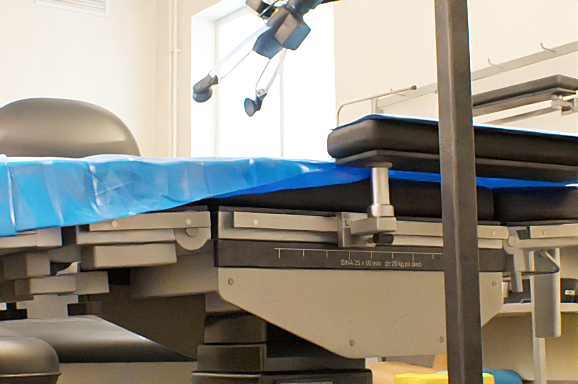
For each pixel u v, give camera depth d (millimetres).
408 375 3184
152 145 6827
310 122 5825
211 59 6642
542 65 4258
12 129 3494
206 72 6606
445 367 4301
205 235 1664
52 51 6500
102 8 6742
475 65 4565
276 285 1733
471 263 1460
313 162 1810
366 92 5149
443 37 1513
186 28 6635
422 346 1903
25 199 1480
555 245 2179
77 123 3586
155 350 2387
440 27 1521
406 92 4845
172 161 1649
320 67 5791
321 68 5783
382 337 1851
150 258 1612
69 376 2335
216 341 2014
